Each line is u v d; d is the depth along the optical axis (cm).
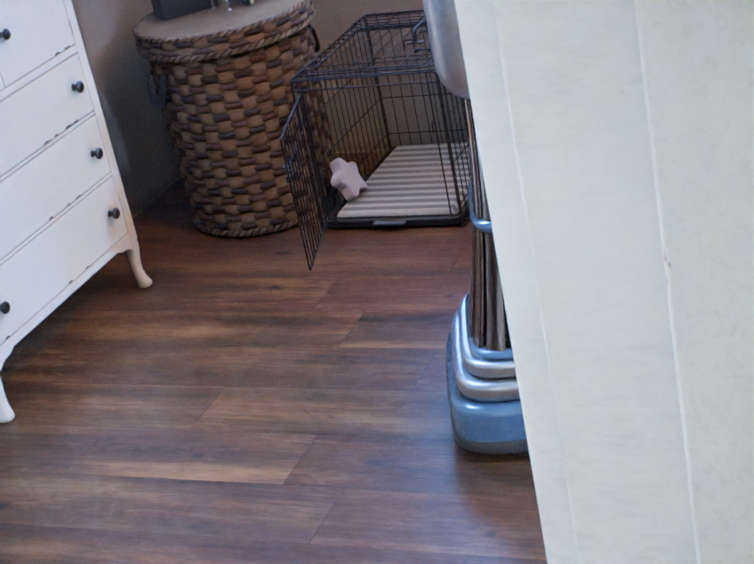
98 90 465.3
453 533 290.6
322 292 403.8
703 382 38.0
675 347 37.8
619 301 39.0
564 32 36.1
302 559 292.4
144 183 490.0
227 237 453.1
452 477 308.7
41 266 382.5
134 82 484.6
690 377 38.1
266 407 351.2
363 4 473.7
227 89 427.0
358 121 465.8
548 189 38.2
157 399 365.5
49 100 385.9
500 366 302.8
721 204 35.5
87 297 431.7
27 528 322.5
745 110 34.2
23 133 375.6
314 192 436.4
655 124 35.2
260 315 398.1
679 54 34.2
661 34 34.1
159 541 307.9
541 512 43.9
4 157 368.4
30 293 378.1
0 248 366.9
